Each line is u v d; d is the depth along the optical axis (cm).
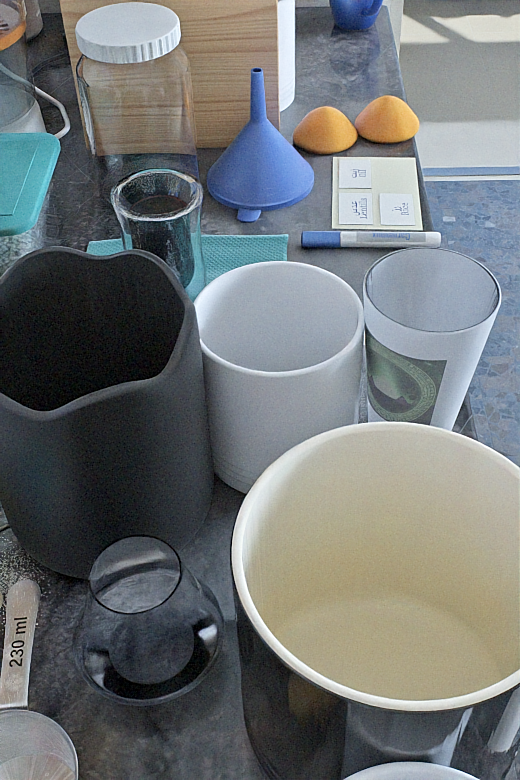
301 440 60.8
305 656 55.4
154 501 55.5
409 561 54.8
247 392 57.7
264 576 49.5
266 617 52.6
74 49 92.7
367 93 108.6
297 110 106.1
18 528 58.5
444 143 271.5
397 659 55.1
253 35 91.3
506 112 283.6
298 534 50.7
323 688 36.7
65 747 49.5
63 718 54.2
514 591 48.3
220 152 99.9
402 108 99.8
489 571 50.3
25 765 52.0
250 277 64.7
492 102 288.4
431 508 50.5
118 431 49.8
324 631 56.6
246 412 59.1
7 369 60.1
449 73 303.4
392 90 108.9
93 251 86.9
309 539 51.8
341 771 41.5
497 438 187.4
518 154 265.8
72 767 51.1
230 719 53.8
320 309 65.8
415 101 290.4
